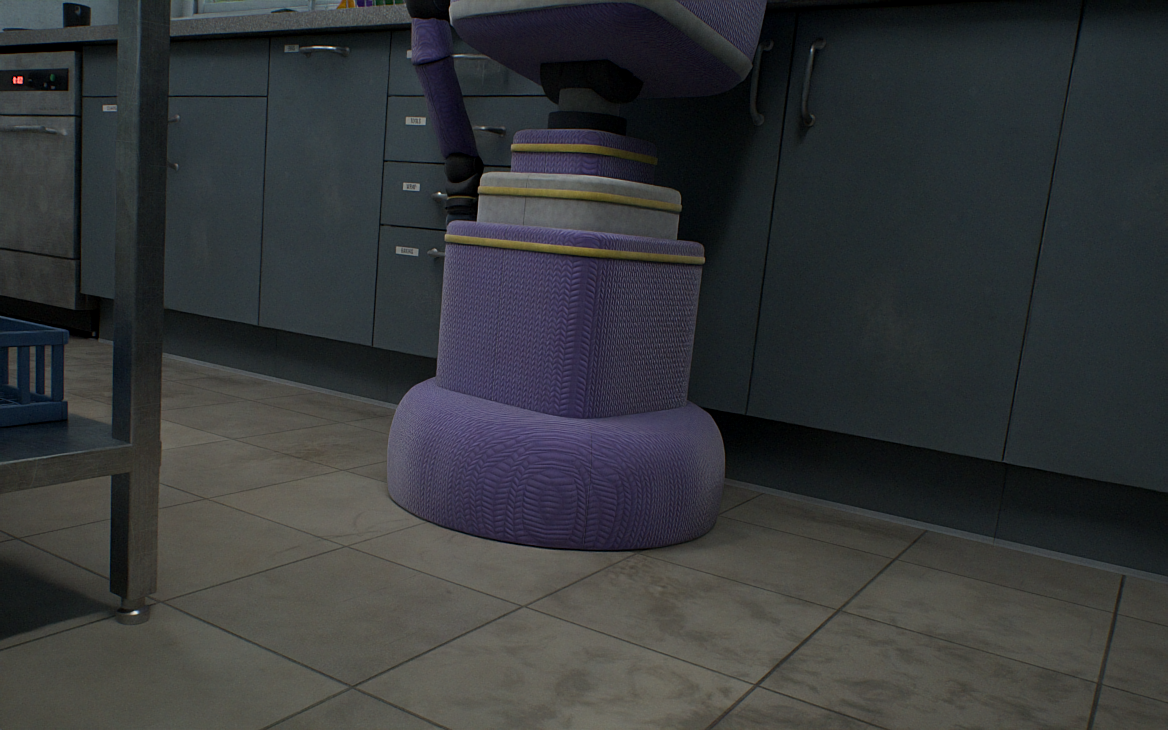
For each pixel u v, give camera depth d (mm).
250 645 1030
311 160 2391
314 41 2348
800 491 1851
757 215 1780
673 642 1137
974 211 1580
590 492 1425
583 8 1397
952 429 1629
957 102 1578
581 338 1451
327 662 1007
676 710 971
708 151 1821
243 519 1445
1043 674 1141
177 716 875
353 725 887
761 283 1789
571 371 1460
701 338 1864
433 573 1292
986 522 1674
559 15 1430
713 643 1144
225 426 2046
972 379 1605
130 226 976
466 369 1592
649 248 1504
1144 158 1445
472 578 1286
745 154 1782
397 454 1587
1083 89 1480
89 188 2908
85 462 969
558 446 1421
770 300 1782
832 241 1710
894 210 1648
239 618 1095
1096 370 1505
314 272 2421
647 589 1304
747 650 1133
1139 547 1552
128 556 1032
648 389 1571
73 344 2970
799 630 1208
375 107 2261
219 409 2212
